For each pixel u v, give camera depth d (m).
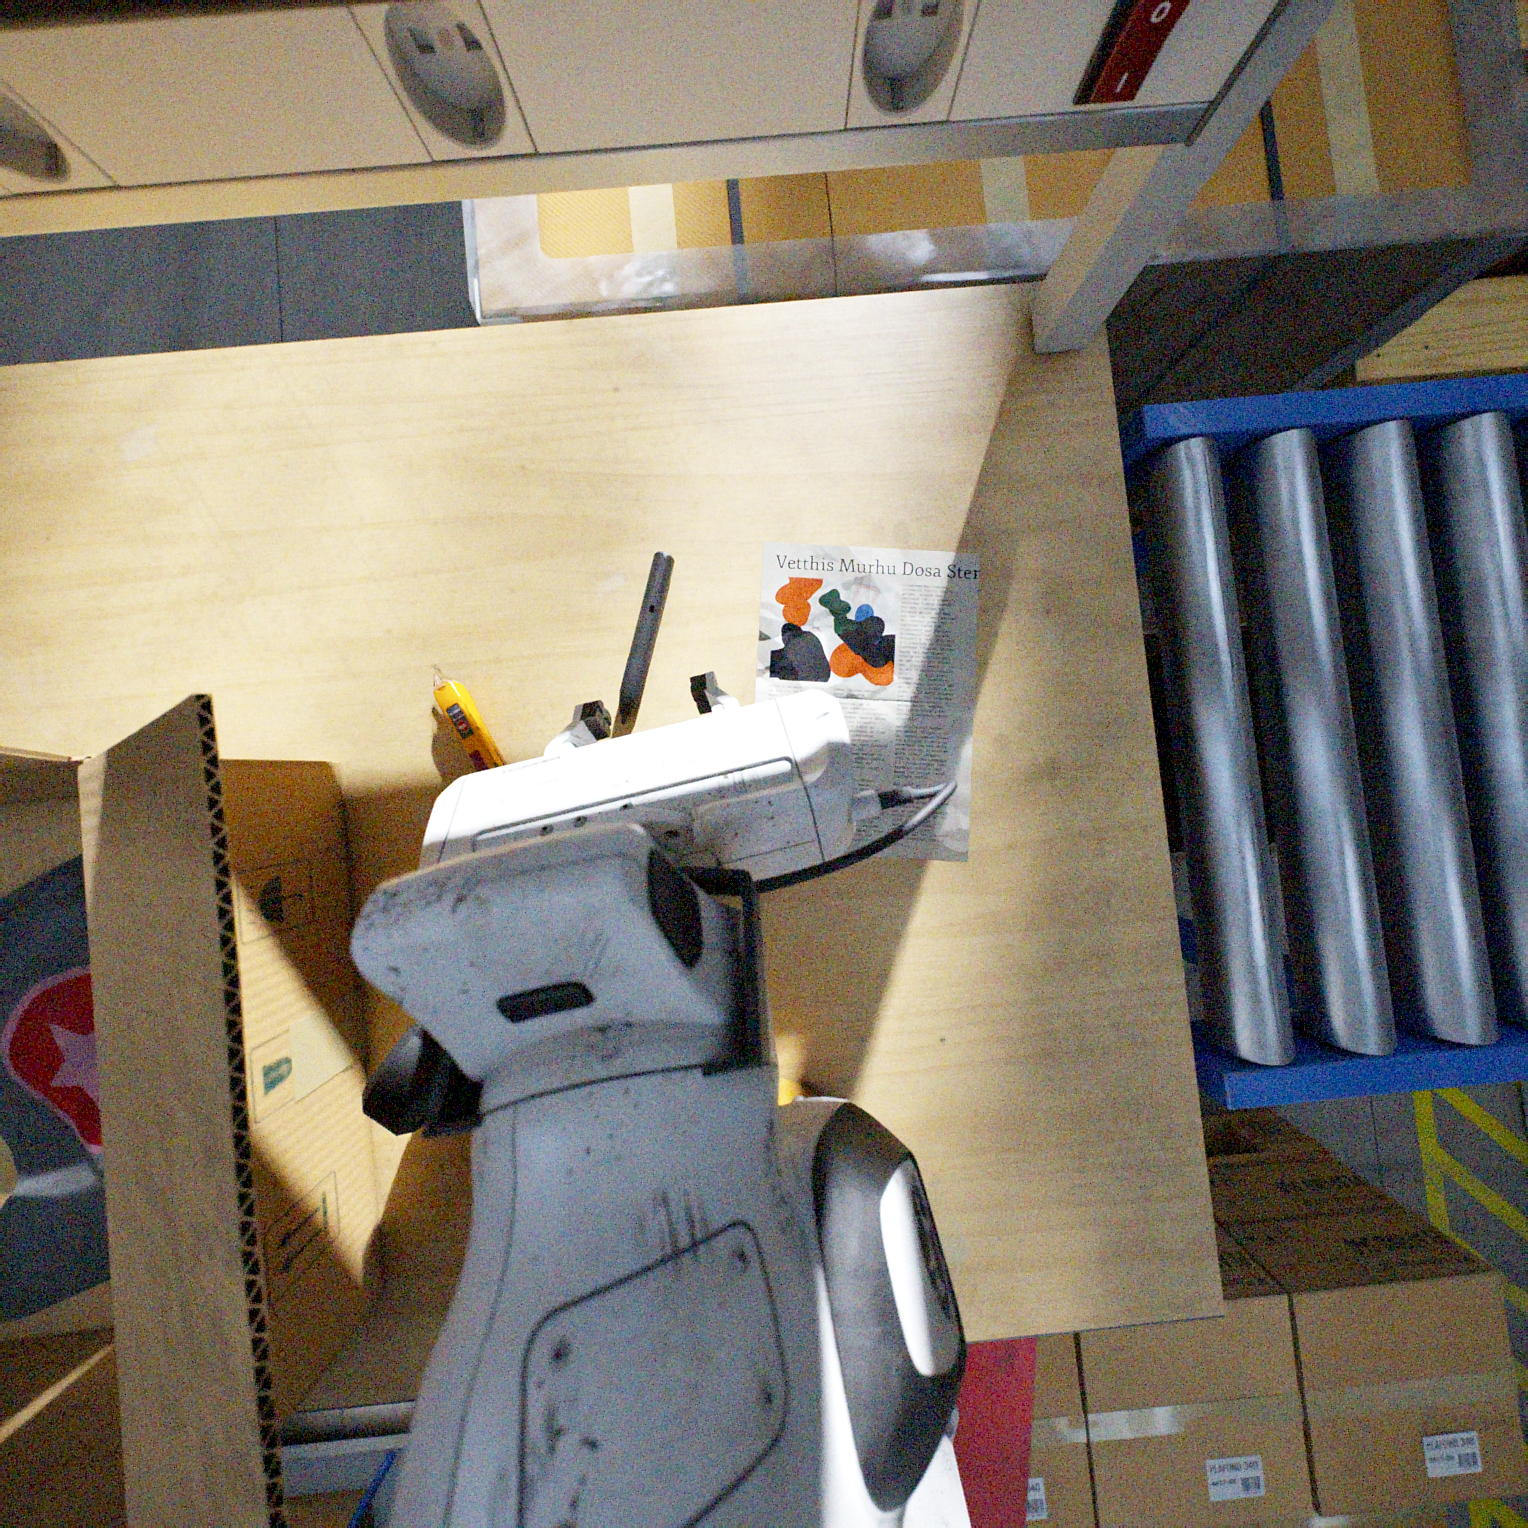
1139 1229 0.333
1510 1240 1.212
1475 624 0.368
